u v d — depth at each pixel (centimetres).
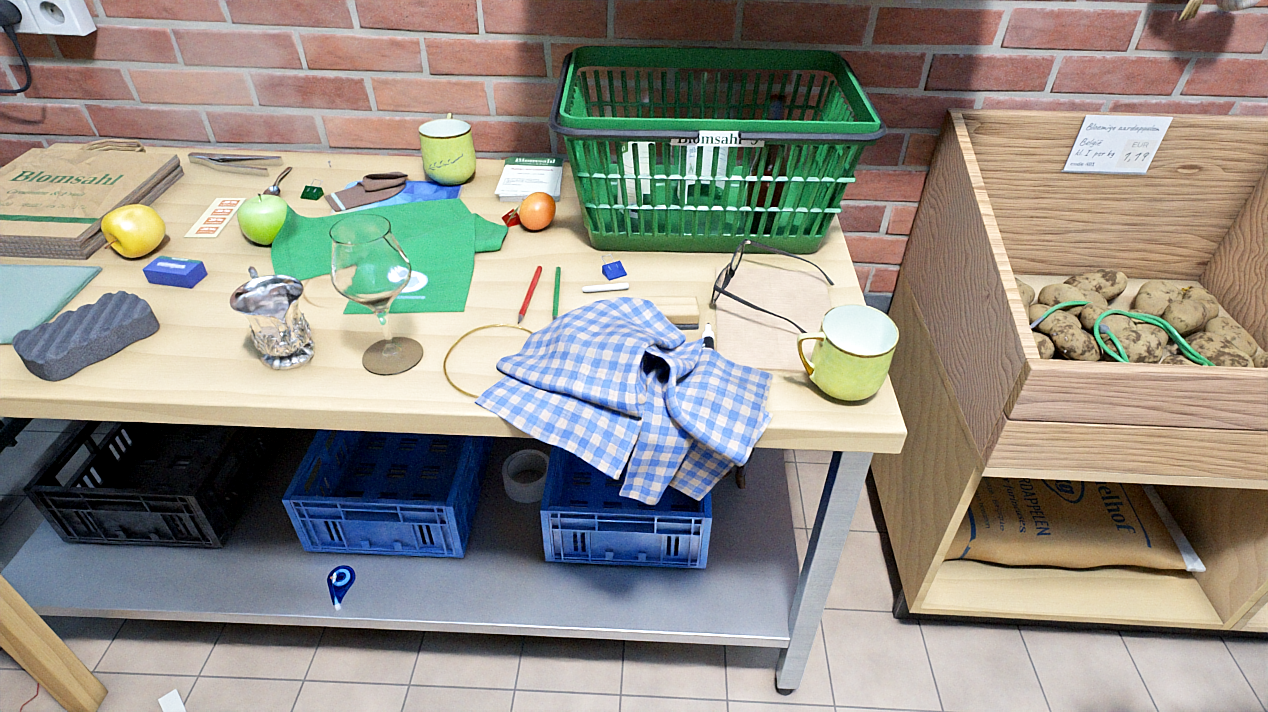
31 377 95.3
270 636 148.4
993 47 130.4
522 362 96.7
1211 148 136.2
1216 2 119.8
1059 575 149.7
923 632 151.3
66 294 107.7
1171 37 128.0
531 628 129.4
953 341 128.0
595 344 92.8
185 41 135.3
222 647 146.5
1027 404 105.4
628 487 93.9
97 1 132.0
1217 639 151.6
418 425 93.1
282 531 143.6
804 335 88.5
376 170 140.9
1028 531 144.9
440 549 138.0
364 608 131.4
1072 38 128.7
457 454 157.8
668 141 104.3
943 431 131.0
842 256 120.5
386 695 139.7
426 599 132.9
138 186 126.2
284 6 130.8
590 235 118.8
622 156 106.8
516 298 110.2
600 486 151.7
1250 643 151.1
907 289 152.5
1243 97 134.3
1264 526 133.8
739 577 137.4
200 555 139.3
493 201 132.6
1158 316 139.7
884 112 138.1
